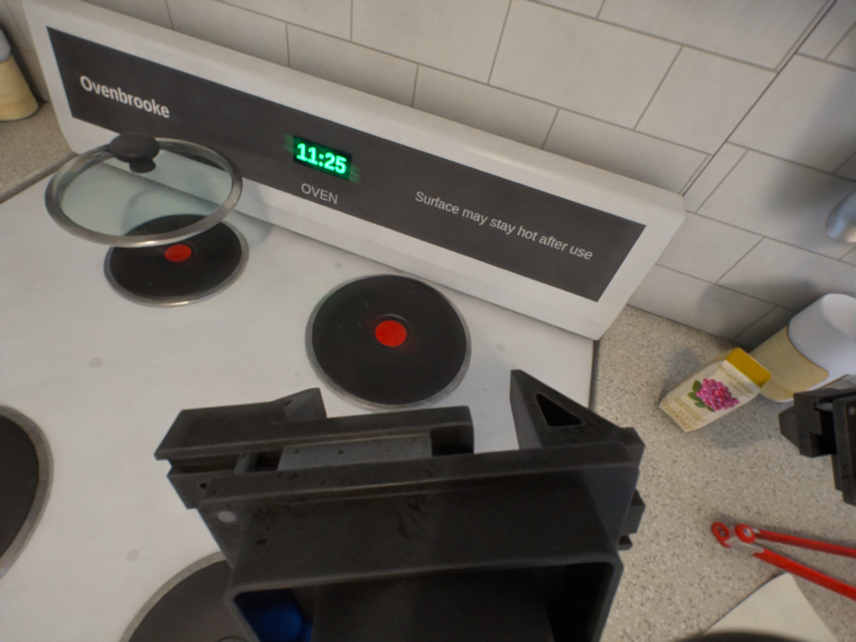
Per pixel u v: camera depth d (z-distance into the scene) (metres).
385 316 0.498
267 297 0.496
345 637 0.082
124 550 0.327
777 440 0.474
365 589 0.087
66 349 0.420
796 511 0.425
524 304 0.511
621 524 0.109
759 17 0.326
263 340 0.460
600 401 0.470
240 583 0.085
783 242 0.443
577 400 0.474
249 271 0.516
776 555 0.370
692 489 0.422
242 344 0.453
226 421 0.120
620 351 0.519
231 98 0.462
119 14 0.481
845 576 0.392
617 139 0.423
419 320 0.500
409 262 0.523
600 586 0.095
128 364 0.420
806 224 0.423
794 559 0.395
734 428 0.475
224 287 0.492
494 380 0.474
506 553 0.085
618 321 0.550
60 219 0.383
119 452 0.370
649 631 0.341
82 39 0.473
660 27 0.350
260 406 0.124
